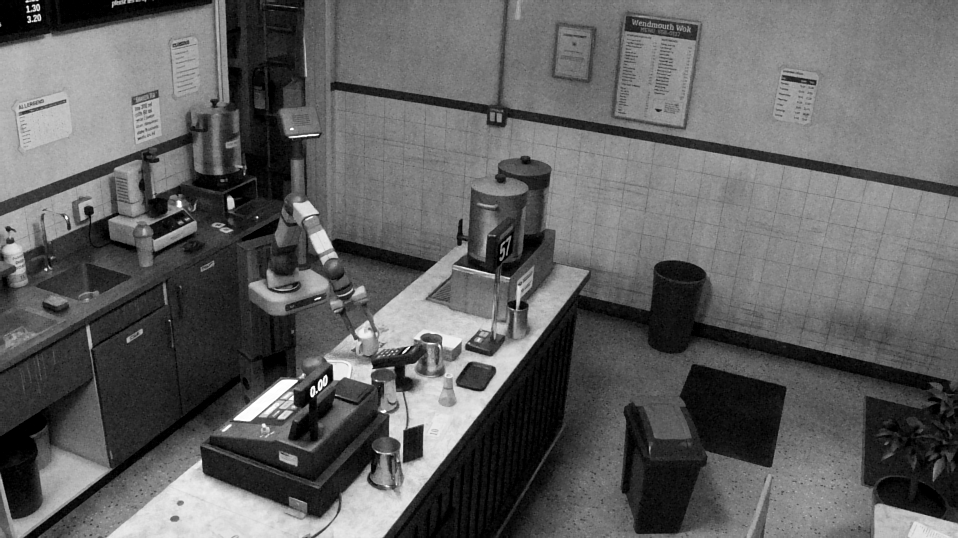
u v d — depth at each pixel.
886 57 4.451
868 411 4.757
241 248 3.328
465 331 3.410
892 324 4.948
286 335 3.576
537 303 3.667
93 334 3.523
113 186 4.162
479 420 2.892
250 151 7.894
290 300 3.262
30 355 3.224
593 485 4.070
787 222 4.988
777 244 5.059
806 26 4.559
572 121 5.296
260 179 7.726
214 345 4.305
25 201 3.680
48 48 3.611
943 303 4.785
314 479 2.365
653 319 5.248
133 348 3.745
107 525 3.610
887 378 5.075
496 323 3.255
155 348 3.885
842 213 4.841
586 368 5.052
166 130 4.428
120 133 4.128
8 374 3.140
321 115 5.842
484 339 3.303
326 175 6.010
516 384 3.392
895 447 3.502
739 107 4.862
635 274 5.499
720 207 5.119
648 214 5.318
